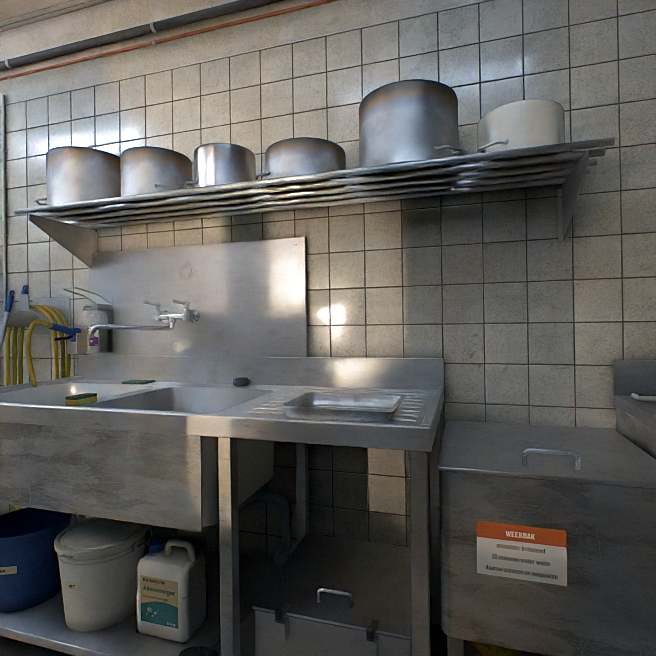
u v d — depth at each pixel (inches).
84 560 55.01
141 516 48.79
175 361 78.68
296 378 71.87
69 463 51.79
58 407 52.16
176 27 79.93
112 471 49.96
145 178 66.66
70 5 85.23
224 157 63.85
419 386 66.06
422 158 53.50
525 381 62.59
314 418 45.47
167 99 80.22
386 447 40.59
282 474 73.59
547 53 61.73
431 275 66.42
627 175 58.89
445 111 54.66
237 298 75.03
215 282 76.29
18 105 90.92
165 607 53.95
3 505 92.19
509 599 41.89
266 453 63.97
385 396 52.40
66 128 87.17
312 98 72.01
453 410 65.50
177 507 47.42
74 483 51.57
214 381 76.35
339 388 67.22
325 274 71.35
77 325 86.37
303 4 70.96
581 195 60.49
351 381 69.15
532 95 62.31
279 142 59.66
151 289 80.18
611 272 59.44
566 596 40.46
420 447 39.69
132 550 58.32
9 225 91.67
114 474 49.87
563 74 61.15
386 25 68.42
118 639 54.44
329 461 71.17
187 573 53.80
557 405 61.38
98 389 78.31
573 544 40.29
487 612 42.47
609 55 59.50
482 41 64.28
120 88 83.33
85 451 51.09
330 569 57.93
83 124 85.92
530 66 62.38
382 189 64.16
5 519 66.49
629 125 58.82
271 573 68.34
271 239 73.19
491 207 63.92
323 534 71.48
